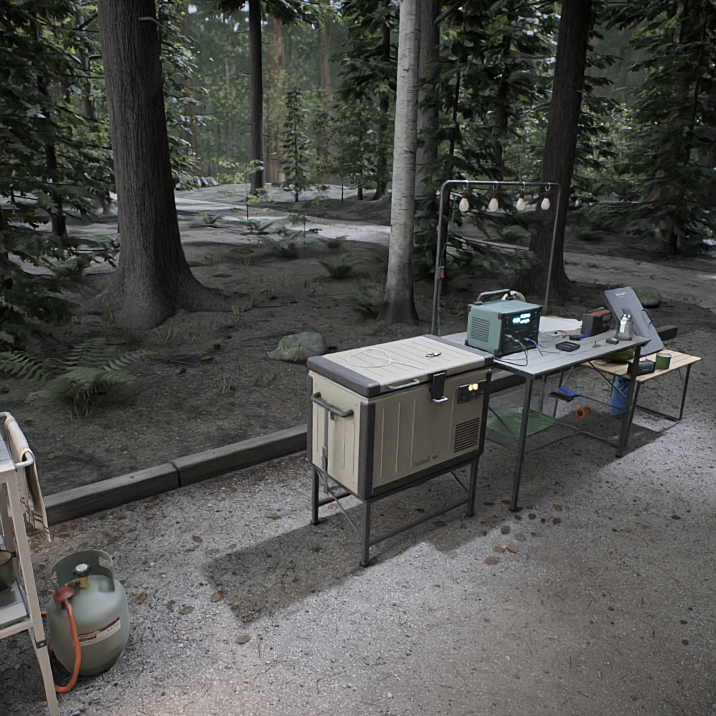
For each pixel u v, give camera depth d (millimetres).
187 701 1759
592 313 3215
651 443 3598
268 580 2302
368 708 1757
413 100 5254
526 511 2831
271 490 2951
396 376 2244
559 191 3422
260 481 3027
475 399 2551
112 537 2526
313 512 2655
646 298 7373
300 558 2439
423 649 1987
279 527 2644
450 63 6596
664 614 2171
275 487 2980
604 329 3284
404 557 2464
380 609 2166
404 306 5758
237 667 1889
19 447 1547
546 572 2394
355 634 2044
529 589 2292
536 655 1972
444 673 1891
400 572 2372
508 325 2766
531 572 2392
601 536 2645
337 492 2952
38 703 1727
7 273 3945
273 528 2639
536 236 6919
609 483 3111
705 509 2882
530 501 2919
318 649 1974
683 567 2441
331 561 2427
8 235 4083
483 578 2349
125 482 2778
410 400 2298
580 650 1996
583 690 1836
